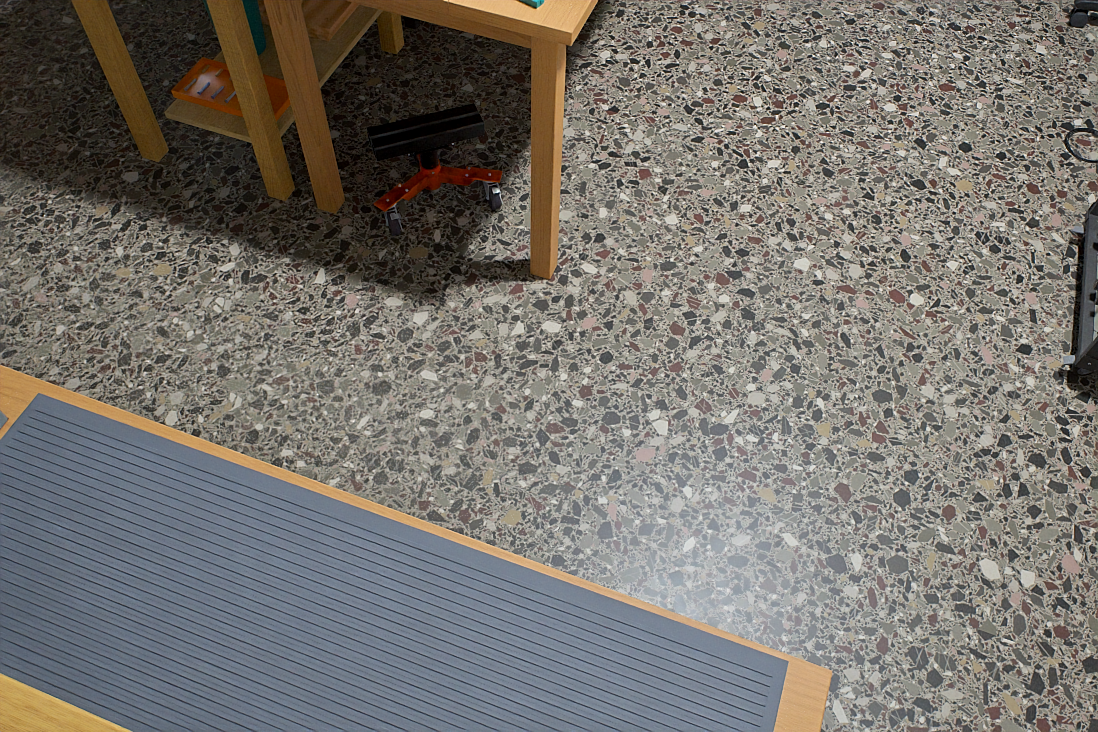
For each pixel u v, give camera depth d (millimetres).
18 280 2364
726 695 1079
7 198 2524
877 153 2703
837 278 2430
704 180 2624
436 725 1052
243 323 2303
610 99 2812
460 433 2139
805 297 2391
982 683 1842
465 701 1068
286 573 1151
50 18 2973
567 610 1132
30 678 1073
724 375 2247
